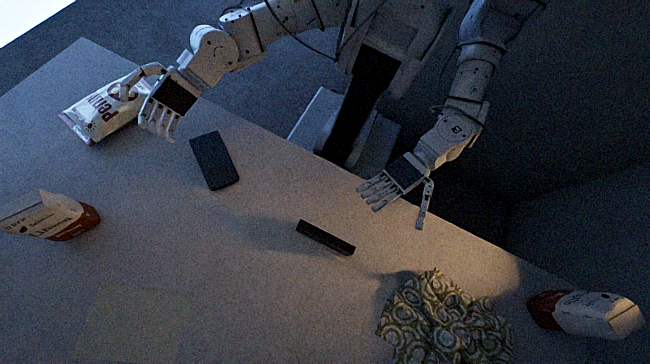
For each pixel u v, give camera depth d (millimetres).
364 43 602
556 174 1319
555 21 821
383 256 655
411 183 554
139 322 526
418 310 612
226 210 637
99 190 609
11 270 525
